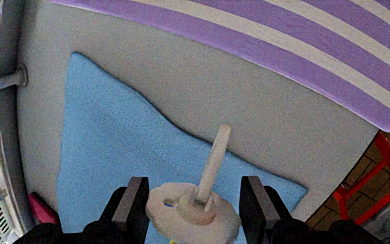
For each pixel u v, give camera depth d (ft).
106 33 1.180
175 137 1.210
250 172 1.122
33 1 1.328
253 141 1.086
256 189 0.306
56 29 1.314
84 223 1.972
